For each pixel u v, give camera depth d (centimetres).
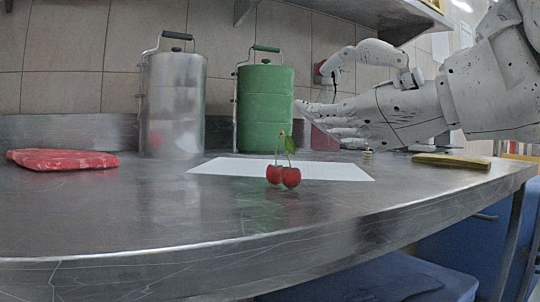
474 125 24.0
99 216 24.9
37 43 63.4
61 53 67.2
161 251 19.8
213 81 89.8
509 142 317.8
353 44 117.0
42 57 64.7
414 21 103.9
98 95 73.8
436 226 48.0
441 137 98.4
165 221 25.4
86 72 71.4
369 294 77.3
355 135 35.5
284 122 77.1
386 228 31.7
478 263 114.5
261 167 57.7
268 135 75.5
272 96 74.8
